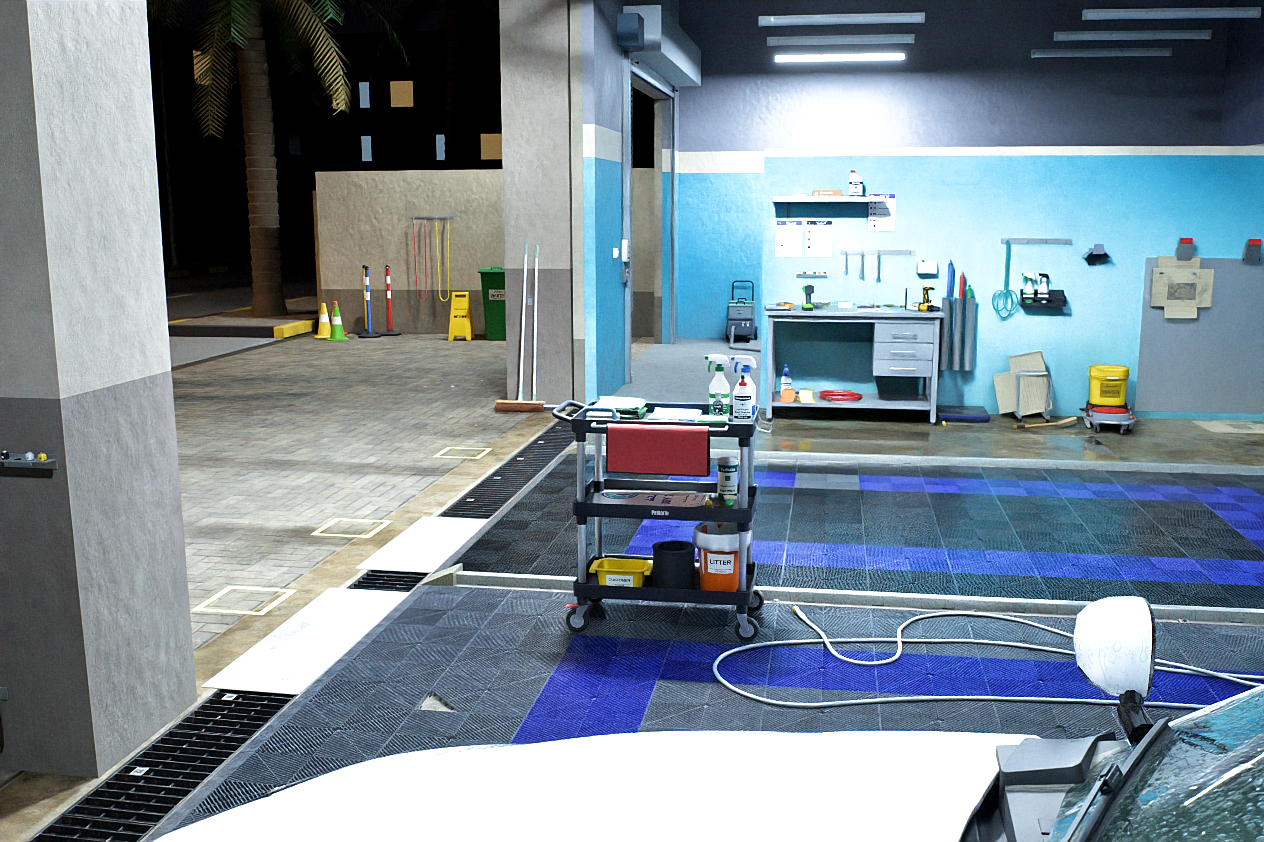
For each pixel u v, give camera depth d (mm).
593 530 6321
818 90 14657
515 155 9921
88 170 3482
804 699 4152
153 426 3871
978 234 9597
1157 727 1534
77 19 3401
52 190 3321
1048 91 14203
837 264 9833
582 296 10047
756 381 11679
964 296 9706
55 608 3521
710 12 14703
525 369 10251
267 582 5522
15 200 3295
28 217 3298
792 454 8062
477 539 6155
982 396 9831
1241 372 9442
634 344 14768
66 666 3553
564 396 10237
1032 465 7802
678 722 3981
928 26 14299
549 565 5713
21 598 3535
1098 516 6554
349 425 9447
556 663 4490
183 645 4088
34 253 3315
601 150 10090
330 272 16184
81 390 3484
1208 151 9182
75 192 3425
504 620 4967
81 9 3418
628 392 11028
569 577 5396
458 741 3838
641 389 11203
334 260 16142
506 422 9543
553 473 7663
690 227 15241
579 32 9643
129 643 3763
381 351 14180
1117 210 9379
